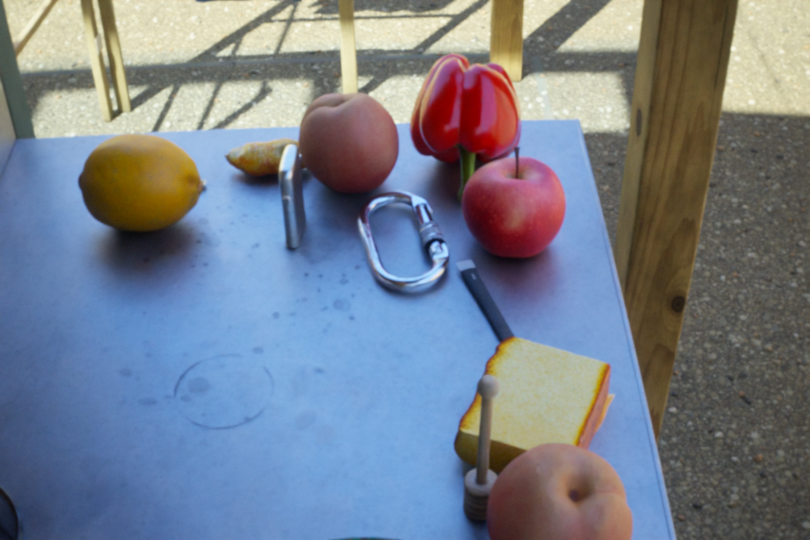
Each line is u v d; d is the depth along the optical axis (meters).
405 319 0.791
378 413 0.727
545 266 0.828
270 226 0.869
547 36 2.833
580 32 2.847
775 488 1.776
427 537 0.655
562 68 2.719
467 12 2.931
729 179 2.383
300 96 2.648
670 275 1.150
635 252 1.128
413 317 0.792
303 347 0.773
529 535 0.581
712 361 1.991
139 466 0.698
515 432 0.673
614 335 0.774
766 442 1.848
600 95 2.629
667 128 1.030
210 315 0.798
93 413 0.731
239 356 0.767
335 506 0.673
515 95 0.889
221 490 0.683
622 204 1.158
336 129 0.841
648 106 1.018
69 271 0.836
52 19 2.979
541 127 0.959
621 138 2.499
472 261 0.834
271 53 2.798
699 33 0.964
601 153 2.458
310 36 2.855
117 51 2.509
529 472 0.592
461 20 2.899
